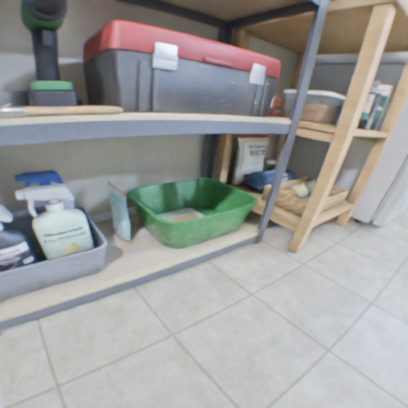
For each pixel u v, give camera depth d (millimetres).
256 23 574
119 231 656
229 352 413
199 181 870
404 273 668
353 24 477
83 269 491
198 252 645
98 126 309
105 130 318
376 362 389
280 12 478
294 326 479
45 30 290
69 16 420
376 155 760
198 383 349
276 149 1093
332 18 463
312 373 372
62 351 378
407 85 612
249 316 504
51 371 338
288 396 331
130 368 365
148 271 555
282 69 861
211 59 394
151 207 794
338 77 830
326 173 591
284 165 628
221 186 840
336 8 416
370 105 576
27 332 403
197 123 401
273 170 928
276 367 384
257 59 457
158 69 357
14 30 383
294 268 680
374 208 893
